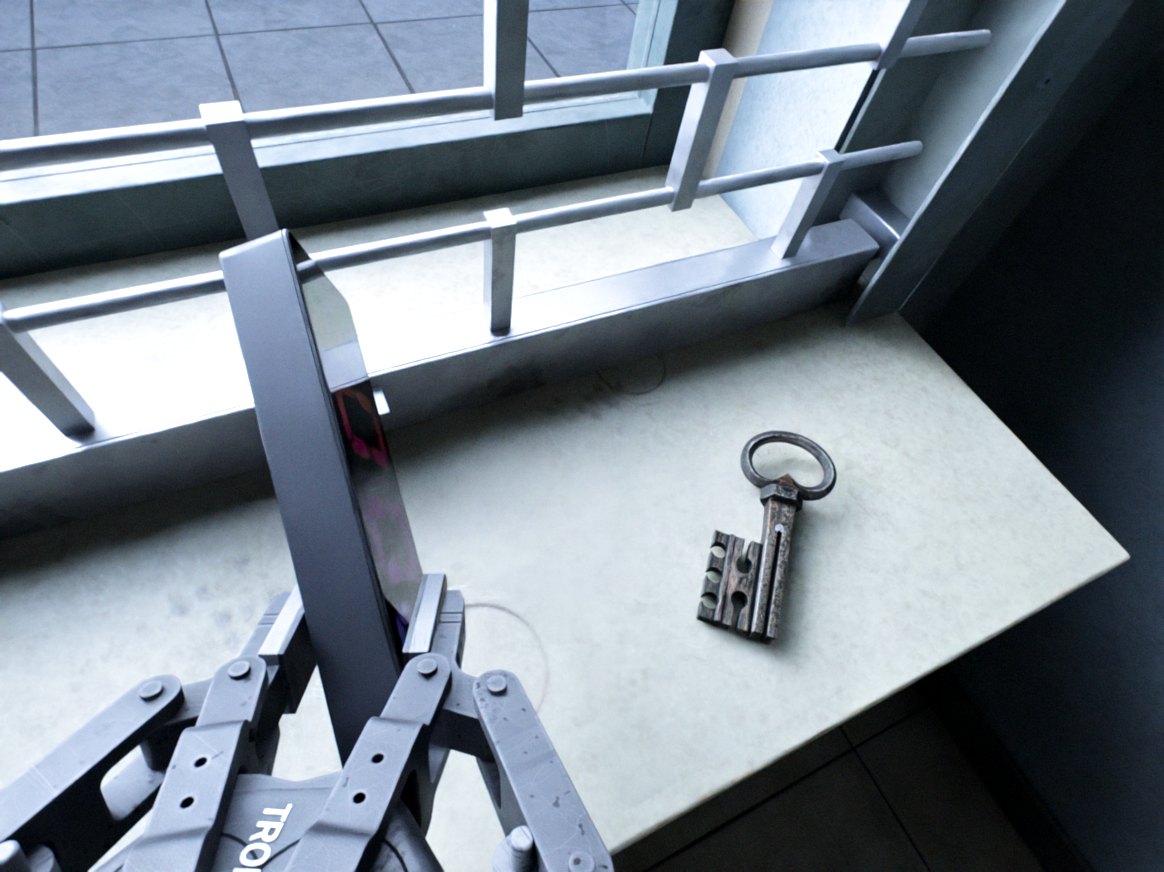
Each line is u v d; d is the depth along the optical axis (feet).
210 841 0.385
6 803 0.416
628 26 6.445
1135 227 1.730
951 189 1.211
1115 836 2.306
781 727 0.976
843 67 1.286
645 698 0.976
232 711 0.488
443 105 0.774
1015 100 1.072
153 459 0.983
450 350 1.097
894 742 2.814
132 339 1.237
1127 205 1.732
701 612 1.035
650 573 1.093
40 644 0.917
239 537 1.041
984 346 2.219
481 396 1.220
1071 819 2.453
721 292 1.288
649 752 0.934
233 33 5.481
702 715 0.972
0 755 0.838
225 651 0.942
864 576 1.139
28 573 0.970
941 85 1.301
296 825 0.412
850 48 0.986
